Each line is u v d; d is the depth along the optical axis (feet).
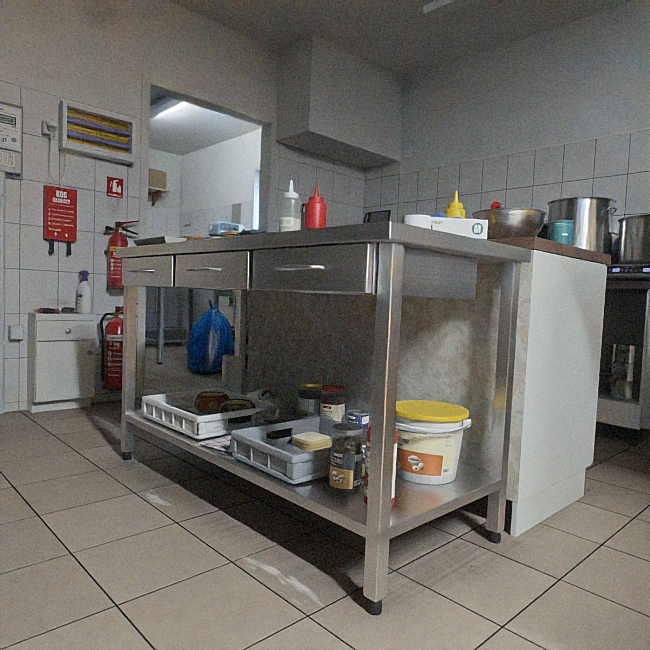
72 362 9.768
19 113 9.185
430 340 5.975
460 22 11.518
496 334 5.381
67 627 3.590
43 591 4.000
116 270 10.378
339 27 11.945
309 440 5.550
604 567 4.733
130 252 6.650
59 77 9.791
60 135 9.725
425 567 4.599
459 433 4.842
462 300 5.667
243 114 12.603
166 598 3.977
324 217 5.581
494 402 5.082
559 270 5.533
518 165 12.198
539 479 5.561
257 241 4.672
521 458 5.229
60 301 10.071
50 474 6.489
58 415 9.457
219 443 5.742
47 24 9.591
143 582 4.179
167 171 23.425
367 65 13.551
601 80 10.883
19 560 4.434
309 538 5.057
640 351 8.913
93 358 10.027
